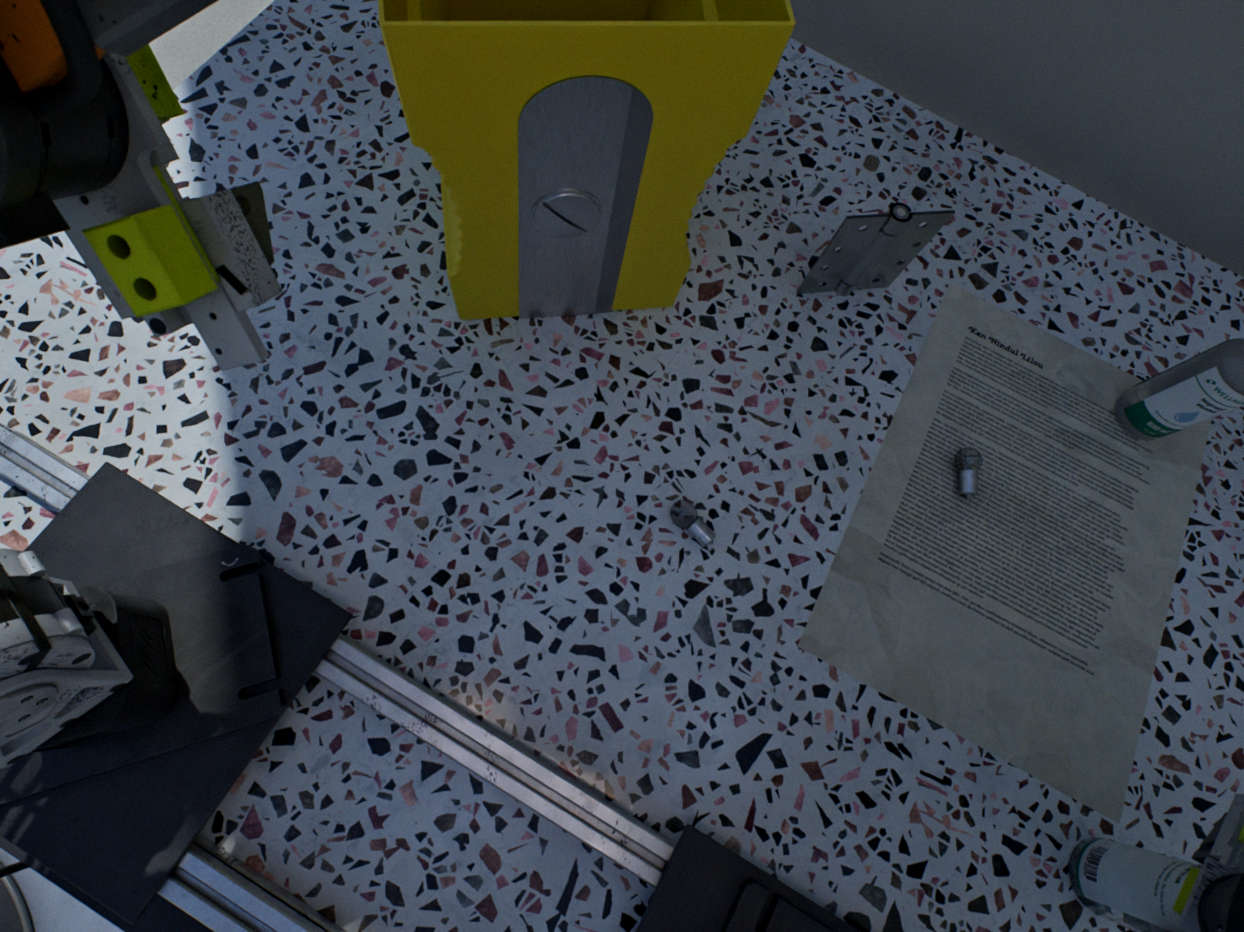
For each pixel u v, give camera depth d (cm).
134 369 56.8
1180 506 63.6
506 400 59.6
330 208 63.6
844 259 61.5
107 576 48.2
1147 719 57.0
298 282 60.9
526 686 52.4
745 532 58.2
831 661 55.6
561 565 55.6
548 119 39.6
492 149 41.5
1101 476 63.7
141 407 55.9
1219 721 57.6
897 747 54.0
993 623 58.1
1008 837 52.9
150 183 22.0
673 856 46.7
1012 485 62.4
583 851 49.4
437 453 57.4
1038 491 62.5
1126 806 54.6
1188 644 59.5
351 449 56.7
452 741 47.9
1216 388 56.3
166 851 43.5
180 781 44.8
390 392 58.6
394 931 46.6
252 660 46.6
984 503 61.5
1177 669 58.6
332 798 48.7
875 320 66.4
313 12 70.6
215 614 47.3
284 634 48.3
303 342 59.2
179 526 49.8
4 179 17.3
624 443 59.5
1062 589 59.7
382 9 33.0
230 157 64.1
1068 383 66.5
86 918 114.0
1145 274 71.9
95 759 43.8
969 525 60.7
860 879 50.8
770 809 51.6
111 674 37.7
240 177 63.6
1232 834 39.6
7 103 16.8
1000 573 59.6
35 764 43.4
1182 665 58.8
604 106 39.2
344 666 49.1
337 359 59.0
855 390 63.7
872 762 53.5
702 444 60.3
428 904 47.3
